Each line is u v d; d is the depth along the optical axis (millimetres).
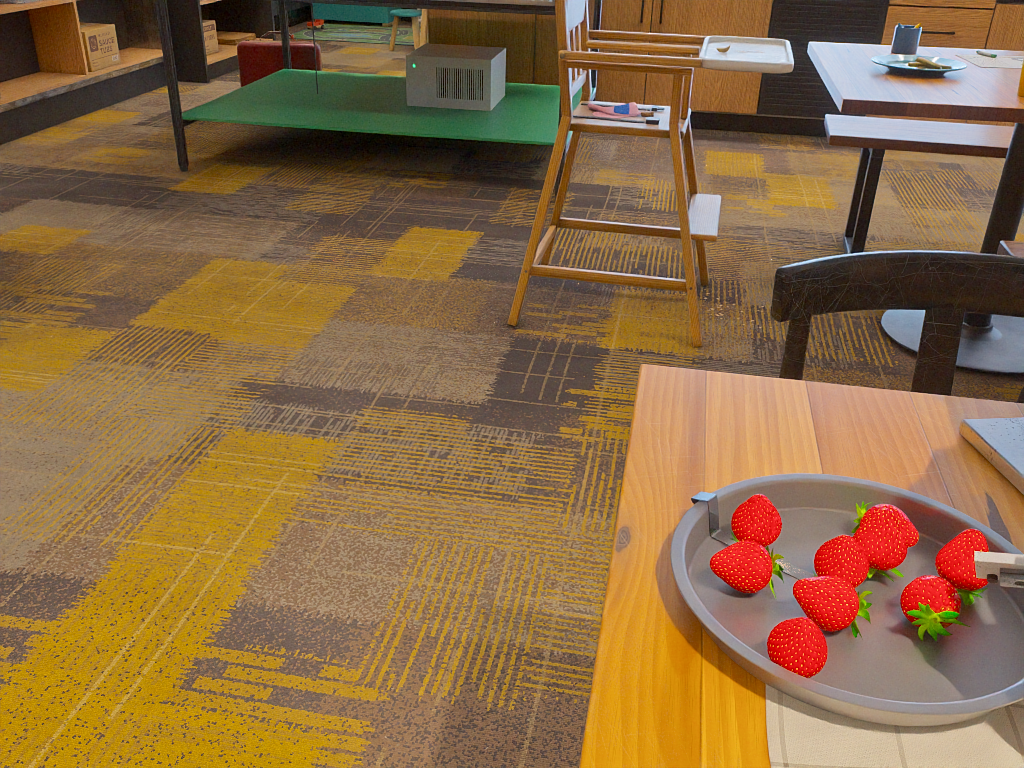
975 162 4651
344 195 3927
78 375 2474
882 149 3120
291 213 3700
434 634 1660
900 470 783
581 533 1928
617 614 620
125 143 4565
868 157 3382
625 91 5064
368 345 2677
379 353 2634
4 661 1583
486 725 1485
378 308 2908
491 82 4308
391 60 6827
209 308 2875
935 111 2138
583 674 1586
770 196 4067
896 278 1246
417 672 1580
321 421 2297
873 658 586
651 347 2713
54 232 3432
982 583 622
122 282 3037
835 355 2696
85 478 2059
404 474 2102
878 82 2348
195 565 1810
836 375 2586
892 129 3210
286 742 1448
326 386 2456
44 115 4743
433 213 3748
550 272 2738
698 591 640
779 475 726
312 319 2824
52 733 1454
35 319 2772
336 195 3924
